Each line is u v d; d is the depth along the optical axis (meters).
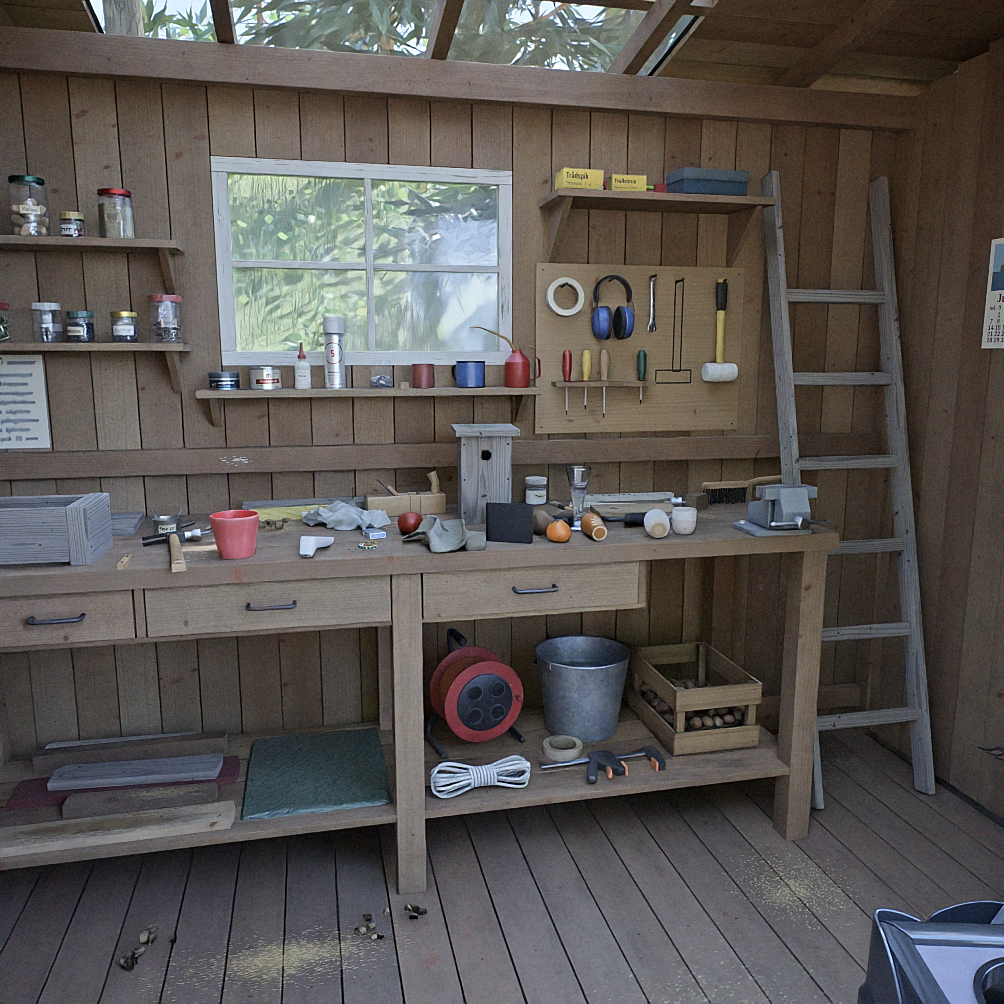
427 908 2.036
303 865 2.247
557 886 2.159
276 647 2.568
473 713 2.375
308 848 2.324
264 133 2.319
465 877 2.197
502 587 2.041
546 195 2.520
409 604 1.999
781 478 2.656
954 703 2.598
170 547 1.955
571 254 2.567
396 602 1.991
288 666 2.585
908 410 2.750
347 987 1.816
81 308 2.291
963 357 2.509
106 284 2.294
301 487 2.503
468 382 2.458
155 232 2.300
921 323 2.677
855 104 2.620
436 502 2.433
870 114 2.637
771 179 2.599
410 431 2.548
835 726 2.544
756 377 2.772
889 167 2.751
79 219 2.199
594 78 2.429
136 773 2.202
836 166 2.709
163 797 2.111
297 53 2.245
